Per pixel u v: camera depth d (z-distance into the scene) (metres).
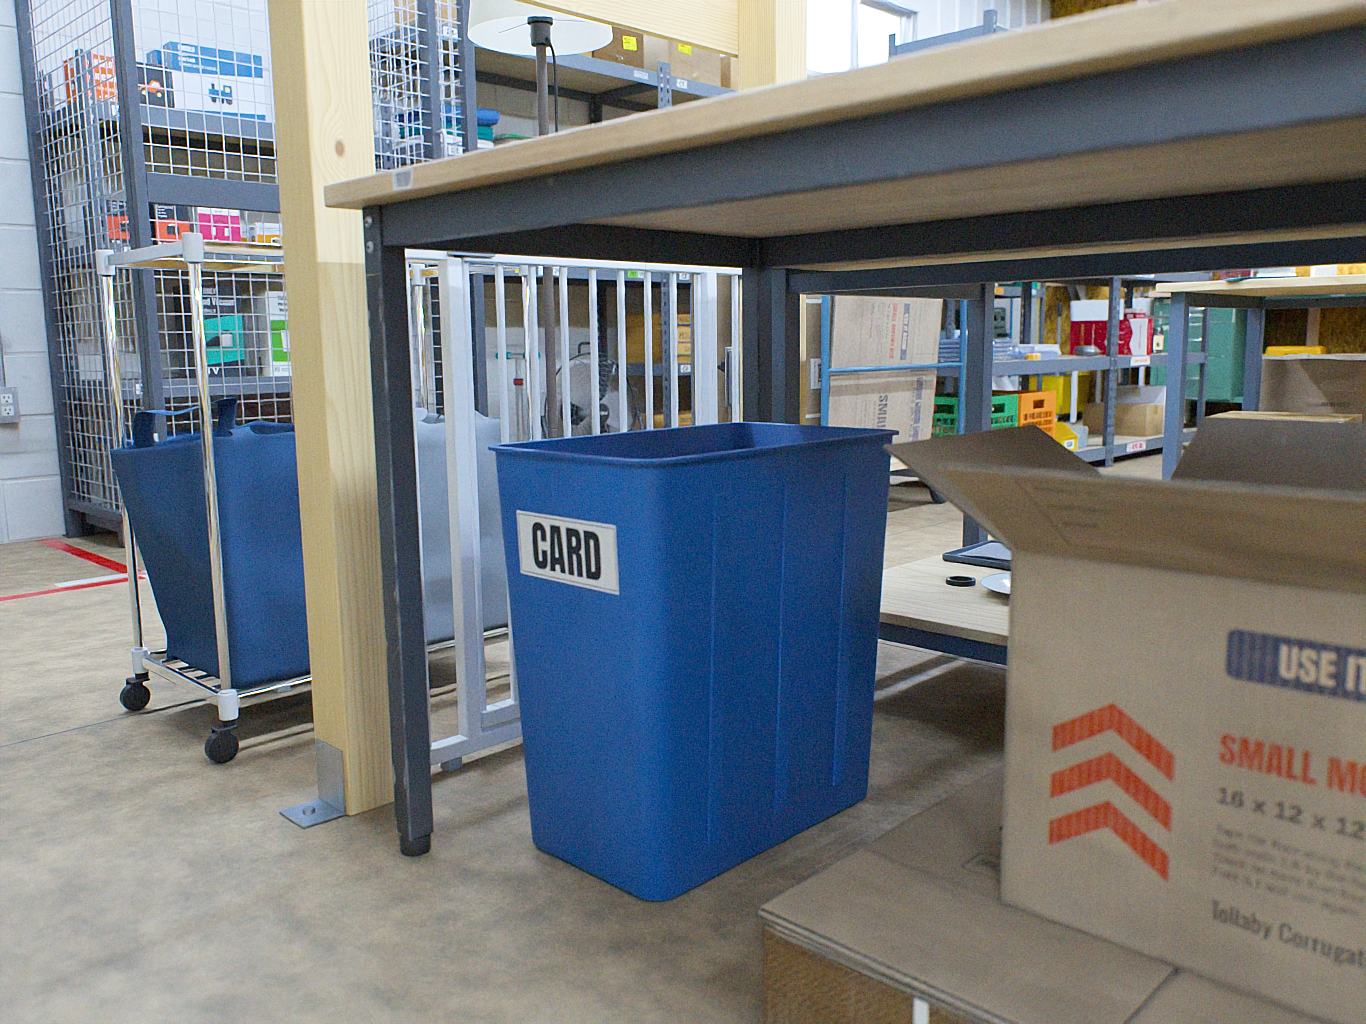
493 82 4.719
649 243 1.536
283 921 1.195
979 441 1.102
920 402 3.972
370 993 1.060
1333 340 7.138
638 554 1.142
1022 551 0.912
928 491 4.479
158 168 3.806
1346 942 0.777
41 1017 1.029
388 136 3.977
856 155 0.783
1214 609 0.812
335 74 1.347
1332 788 0.771
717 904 1.218
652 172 0.926
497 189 1.076
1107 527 0.799
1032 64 0.649
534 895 1.244
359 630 1.442
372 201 1.199
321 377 1.378
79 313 3.401
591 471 1.172
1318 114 0.580
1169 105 0.631
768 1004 0.982
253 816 1.464
